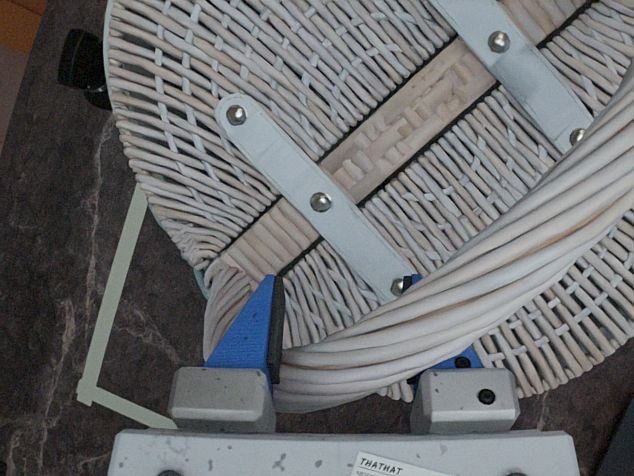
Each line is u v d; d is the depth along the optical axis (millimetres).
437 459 94
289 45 229
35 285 750
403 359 110
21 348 761
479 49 214
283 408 136
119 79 239
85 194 729
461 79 221
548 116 214
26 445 775
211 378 113
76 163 727
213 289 243
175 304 726
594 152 96
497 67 215
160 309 729
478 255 103
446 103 225
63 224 737
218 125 242
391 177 358
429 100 225
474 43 213
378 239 241
